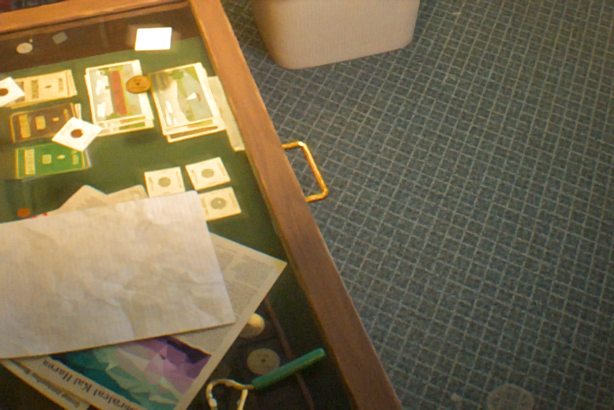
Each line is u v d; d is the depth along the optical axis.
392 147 2.512
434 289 2.108
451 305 2.068
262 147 1.203
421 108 2.648
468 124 2.594
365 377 0.913
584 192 2.373
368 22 2.752
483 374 1.904
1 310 0.957
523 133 2.565
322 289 1.012
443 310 2.056
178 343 0.948
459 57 2.847
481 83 2.745
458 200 2.351
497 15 3.035
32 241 1.054
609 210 2.317
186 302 0.994
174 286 1.012
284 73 2.765
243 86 1.304
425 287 2.113
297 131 2.557
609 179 2.412
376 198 2.353
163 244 1.064
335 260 2.179
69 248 1.049
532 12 3.053
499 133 2.565
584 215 2.304
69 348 0.924
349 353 0.939
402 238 2.241
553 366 1.916
